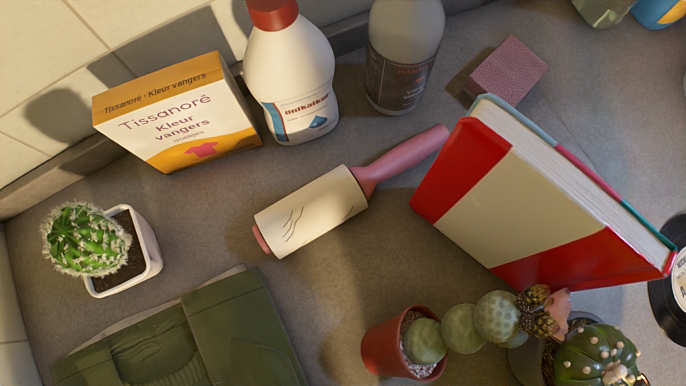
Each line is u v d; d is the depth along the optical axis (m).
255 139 0.415
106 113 0.286
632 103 0.445
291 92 0.319
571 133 0.435
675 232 0.401
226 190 0.424
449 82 0.452
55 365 0.351
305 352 0.382
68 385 0.342
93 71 0.311
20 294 0.395
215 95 0.308
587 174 0.215
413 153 0.391
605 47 0.466
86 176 0.431
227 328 0.351
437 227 0.398
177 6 0.297
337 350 0.382
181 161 0.406
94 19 0.262
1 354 0.330
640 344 0.372
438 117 0.441
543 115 0.441
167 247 0.409
